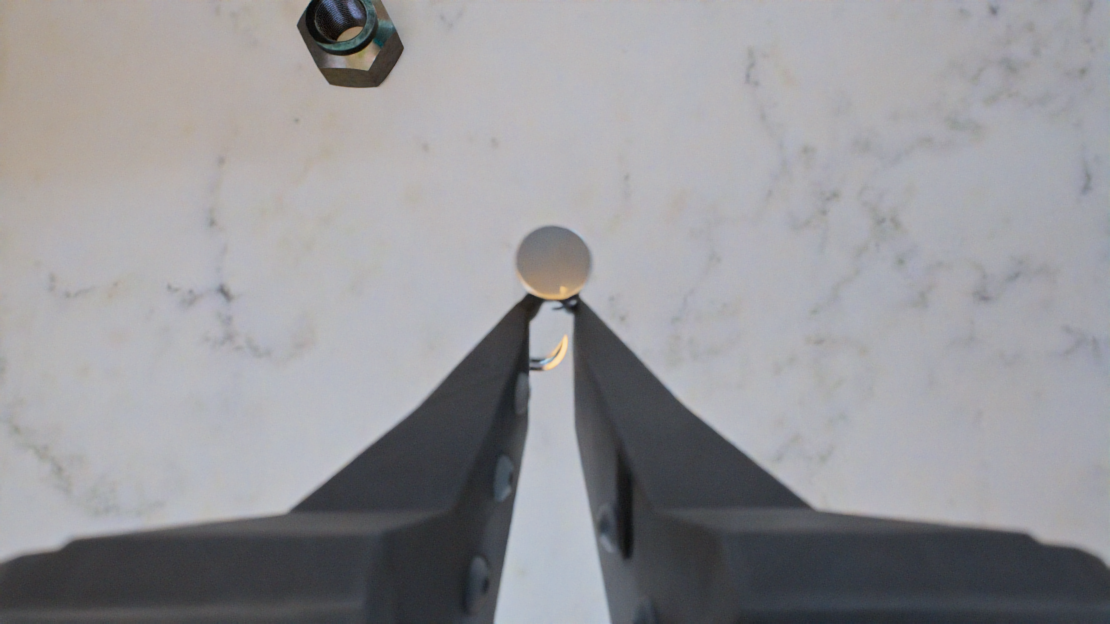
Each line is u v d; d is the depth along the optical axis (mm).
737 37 369
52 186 365
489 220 360
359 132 366
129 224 362
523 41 371
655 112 366
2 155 367
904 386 348
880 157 361
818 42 369
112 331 356
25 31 374
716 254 357
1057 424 345
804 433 346
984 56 367
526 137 365
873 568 50
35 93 371
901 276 354
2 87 371
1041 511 341
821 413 347
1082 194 358
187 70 371
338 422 350
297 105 368
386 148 365
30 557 51
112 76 371
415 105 368
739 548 51
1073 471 343
